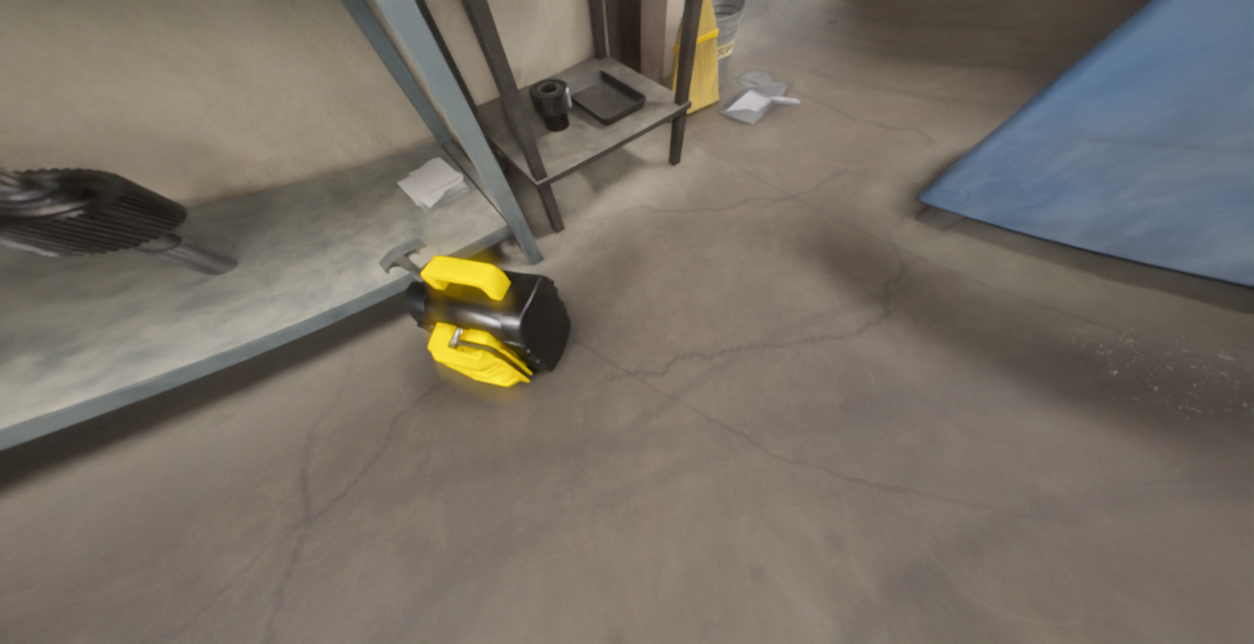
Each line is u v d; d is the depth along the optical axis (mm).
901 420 701
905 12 1617
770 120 1344
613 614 570
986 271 880
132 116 883
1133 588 584
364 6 854
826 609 561
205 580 665
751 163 1212
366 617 605
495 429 748
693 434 709
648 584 584
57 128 868
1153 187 723
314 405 819
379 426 776
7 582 706
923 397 723
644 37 1186
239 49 883
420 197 897
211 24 853
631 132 994
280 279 804
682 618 562
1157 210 735
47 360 716
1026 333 788
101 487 769
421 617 595
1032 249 903
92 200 683
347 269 813
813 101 1377
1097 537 610
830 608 562
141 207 695
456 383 819
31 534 740
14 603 690
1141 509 630
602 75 1159
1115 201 751
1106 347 765
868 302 857
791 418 714
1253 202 690
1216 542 614
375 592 619
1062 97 721
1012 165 796
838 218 1025
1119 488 643
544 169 883
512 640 567
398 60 930
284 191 984
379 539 658
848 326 824
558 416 753
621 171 1253
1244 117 656
